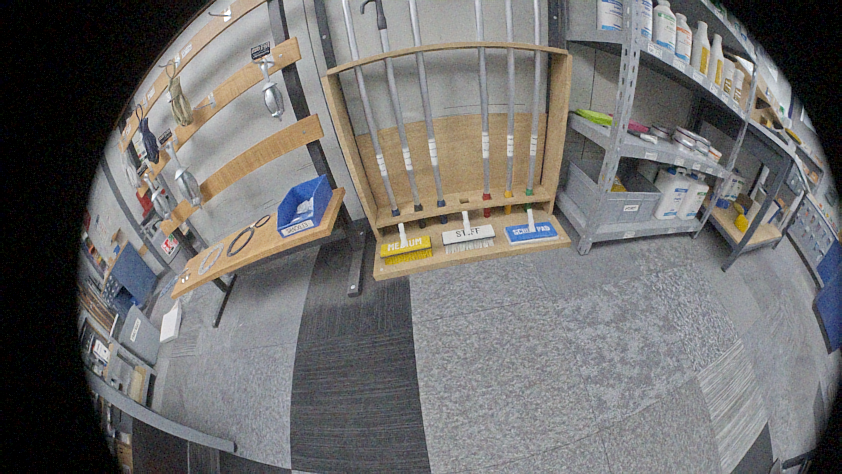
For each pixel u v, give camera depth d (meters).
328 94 0.488
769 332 0.553
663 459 0.447
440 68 0.605
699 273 0.853
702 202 0.900
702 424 0.467
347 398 0.674
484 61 0.528
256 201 0.815
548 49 0.462
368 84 0.599
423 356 0.753
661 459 0.450
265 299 0.950
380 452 0.573
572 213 0.948
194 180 0.425
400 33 0.459
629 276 0.877
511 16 0.384
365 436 0.601
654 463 0.450
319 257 1.080
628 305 0.796
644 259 0.928
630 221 0.897
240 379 0.696
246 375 0.709
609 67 0.581
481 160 0.933
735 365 0.543
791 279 0.693
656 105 0.696
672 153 0.557
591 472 0.487
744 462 0.278
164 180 0.419
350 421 0.628
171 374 0.658
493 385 0.683
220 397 0.633
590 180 0.815
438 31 0.477
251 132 0.559
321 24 0.318
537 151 0.923
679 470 0.402
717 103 0.438
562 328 0.772
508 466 0.536
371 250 1.066
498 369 0.711
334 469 0.530
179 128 0.250
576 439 0.556
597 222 0.813
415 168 0.912
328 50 0.416
